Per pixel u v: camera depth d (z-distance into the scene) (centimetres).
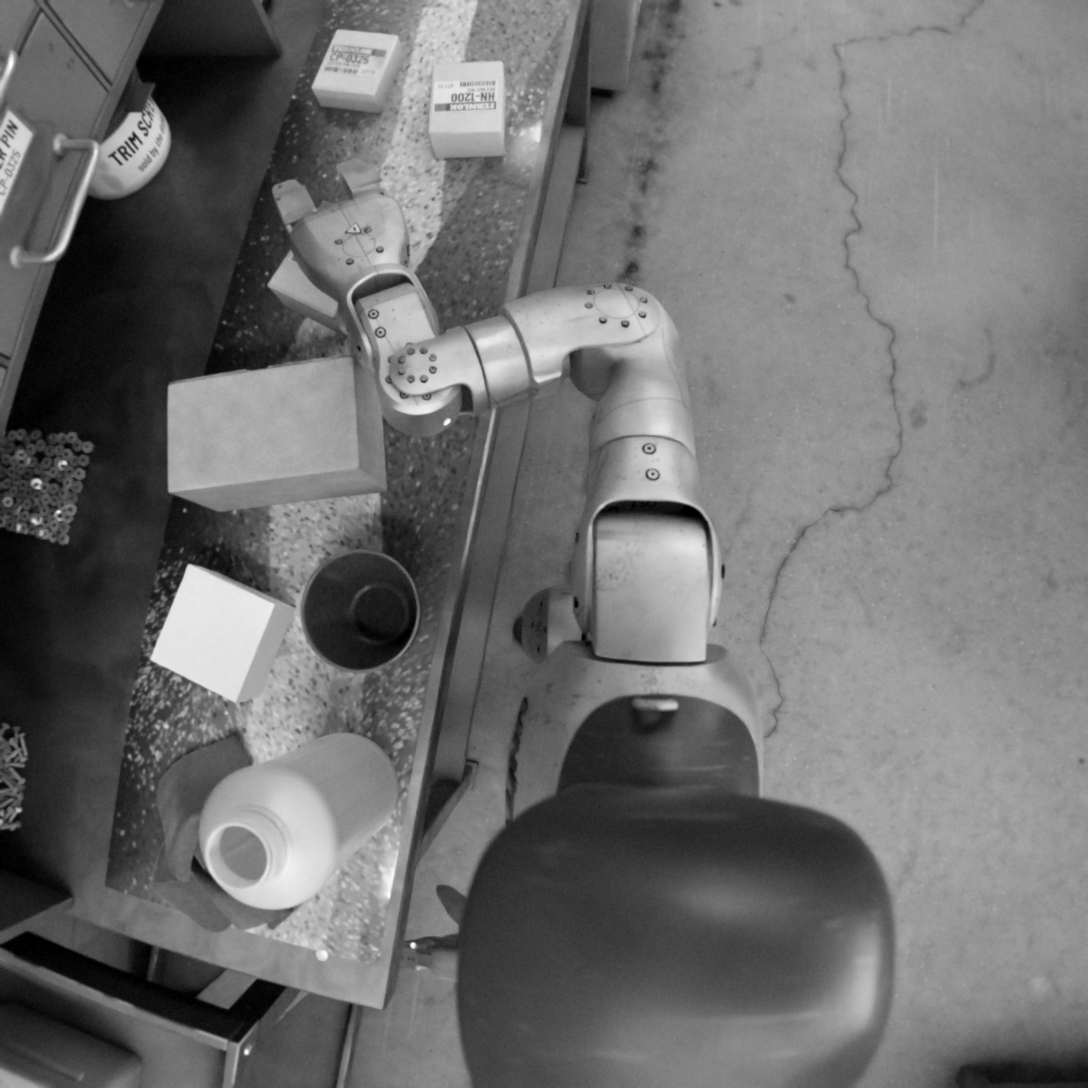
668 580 39.0
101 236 66.8
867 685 146.7
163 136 65.9
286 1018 124.6
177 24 64.4
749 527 151.5
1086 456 151.3
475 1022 19.7
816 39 166.6
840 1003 17.9
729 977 17.6
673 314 157.8
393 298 48.3
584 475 153.9
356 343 49.2
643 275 159.1
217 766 58.8
